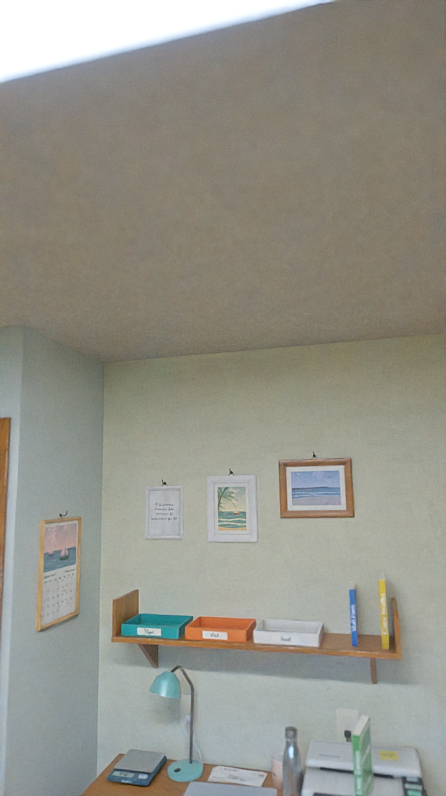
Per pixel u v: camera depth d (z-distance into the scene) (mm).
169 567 2293
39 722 1887
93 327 1976
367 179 1052
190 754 2079
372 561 2083
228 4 582
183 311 1816
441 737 1932
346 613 2080
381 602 1892
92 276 1504
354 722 2010
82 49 648
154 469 2379
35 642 1892
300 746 2051
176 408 2396
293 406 2258
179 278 1530
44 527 1956
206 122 879
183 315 1858
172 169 1007
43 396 2028
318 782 1723
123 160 976
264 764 2075
